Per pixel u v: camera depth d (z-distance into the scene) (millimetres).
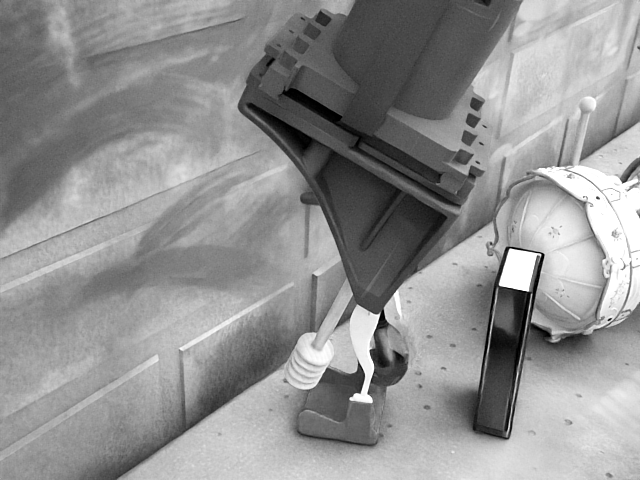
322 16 385
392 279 400
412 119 343
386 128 338
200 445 496
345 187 380
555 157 856
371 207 382
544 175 563
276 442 500
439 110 350
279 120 365
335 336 588
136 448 515
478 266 672
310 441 502
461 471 487
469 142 363
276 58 339
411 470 486
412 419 521
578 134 689
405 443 504
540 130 811
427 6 318
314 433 501
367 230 389
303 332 618
